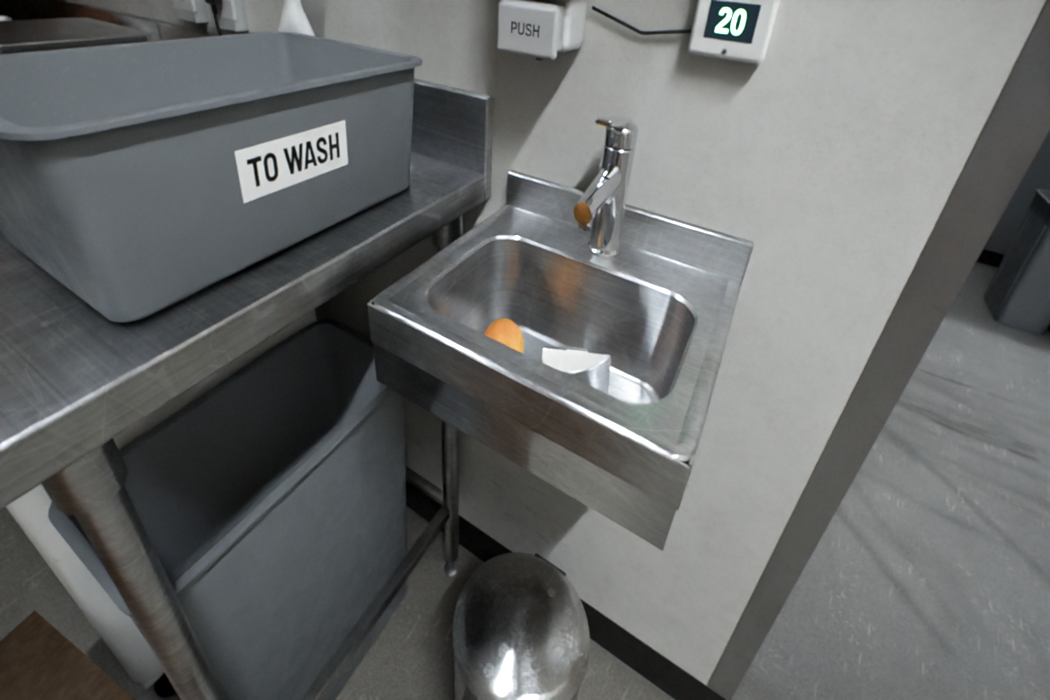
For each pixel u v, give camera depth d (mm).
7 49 617
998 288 2524
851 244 582
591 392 471
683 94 619
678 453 416
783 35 541
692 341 547
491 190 838
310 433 1060
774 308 658
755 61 547
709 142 624
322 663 956
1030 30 444
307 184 559
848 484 695
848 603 1292
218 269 495
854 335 618
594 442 456
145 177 408
